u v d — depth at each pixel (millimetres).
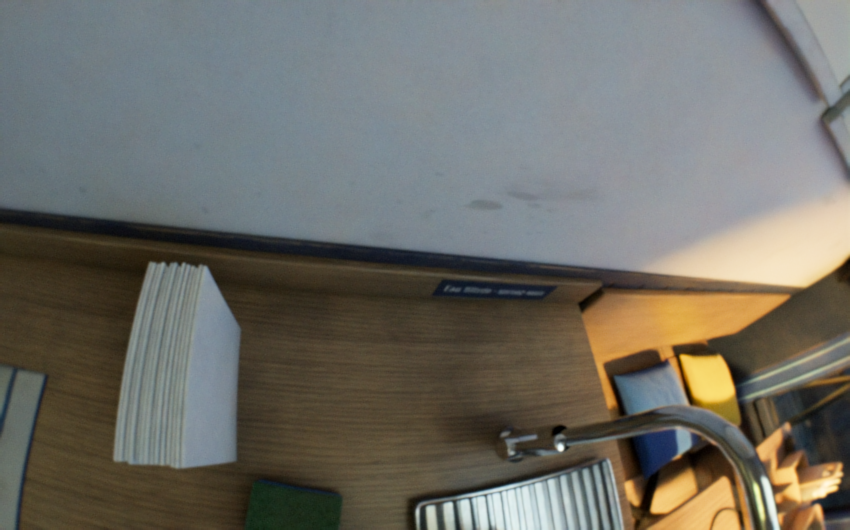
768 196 370
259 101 213
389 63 204
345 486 304
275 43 179
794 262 664
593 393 469
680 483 1312
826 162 304
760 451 705
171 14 145
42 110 161
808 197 381
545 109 245
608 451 415
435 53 201
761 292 847
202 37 163
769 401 1100
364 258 394
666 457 822
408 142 264
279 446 306
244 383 331
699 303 702
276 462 295
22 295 259
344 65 201
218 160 251
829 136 260
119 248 301
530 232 394
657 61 205
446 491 331
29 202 233
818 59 163
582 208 362
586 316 611
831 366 824
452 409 394
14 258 273
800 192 367
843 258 767
